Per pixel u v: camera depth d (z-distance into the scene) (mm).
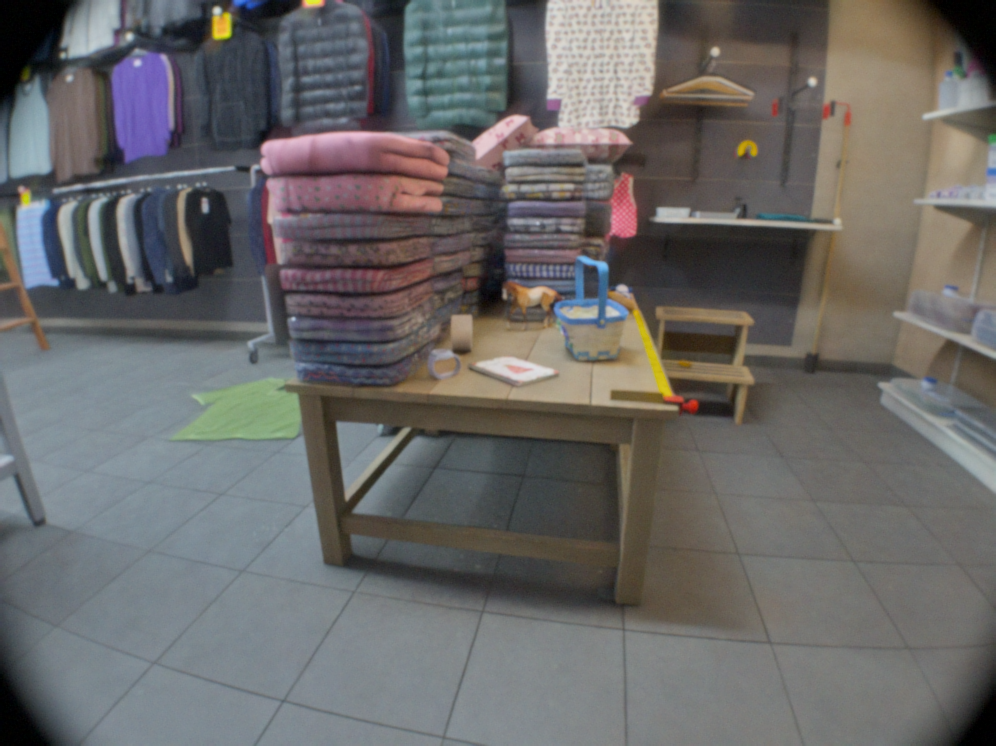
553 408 946
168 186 3096
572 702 849
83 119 2701
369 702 843
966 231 2006
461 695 863
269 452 1772
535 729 799
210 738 751
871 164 2347
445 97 2154
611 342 1173
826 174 2409
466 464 1693
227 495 1494
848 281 2554
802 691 842
